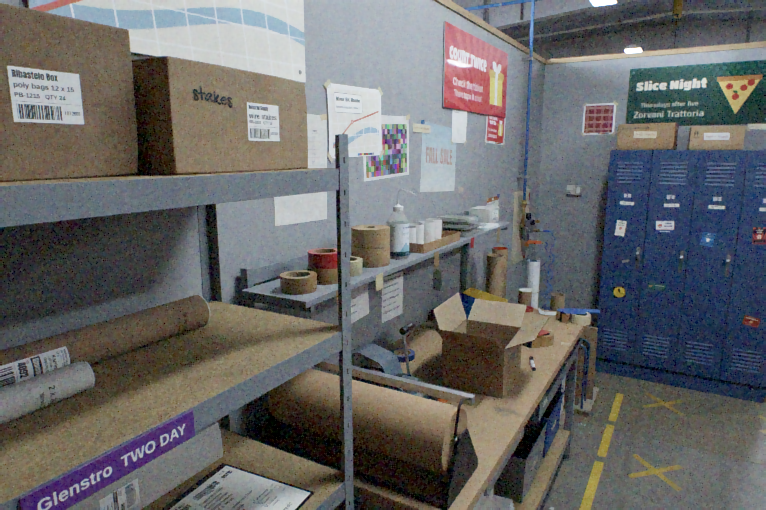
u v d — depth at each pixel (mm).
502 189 3929
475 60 3193
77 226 1210
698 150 3822
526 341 1956
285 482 1386
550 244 4898
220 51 1505
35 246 1135
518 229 4347
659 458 3185
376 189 2351
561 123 4674
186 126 923
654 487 2909
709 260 3882
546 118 4731
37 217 669
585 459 3179
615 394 4029
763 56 3878
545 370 2286
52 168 781
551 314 3066
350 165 2155
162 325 1209
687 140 4211
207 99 960
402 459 1486
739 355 3883
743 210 3725
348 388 1356
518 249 4404
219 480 1390
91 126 826
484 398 2028
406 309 2723
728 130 3765
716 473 3032
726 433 3463
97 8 1189
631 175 4048
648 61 4257
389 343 2595
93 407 917
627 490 2885
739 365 3891
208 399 948
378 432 1482
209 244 1550
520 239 4428
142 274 1368
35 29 743
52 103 772
